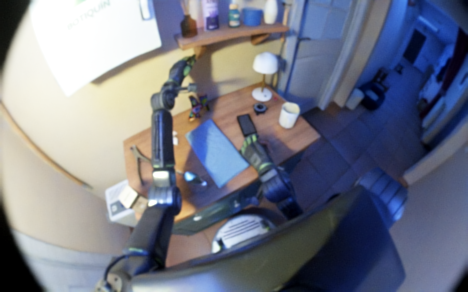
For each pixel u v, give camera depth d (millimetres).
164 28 452
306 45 1054
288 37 812
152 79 578
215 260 112
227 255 119
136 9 250
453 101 983
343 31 1129
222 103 834
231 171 605
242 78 880
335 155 1602
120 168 785
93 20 187
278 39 790
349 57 1359
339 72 1515
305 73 1331
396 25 1463
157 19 409
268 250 113
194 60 523
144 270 143
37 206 186
